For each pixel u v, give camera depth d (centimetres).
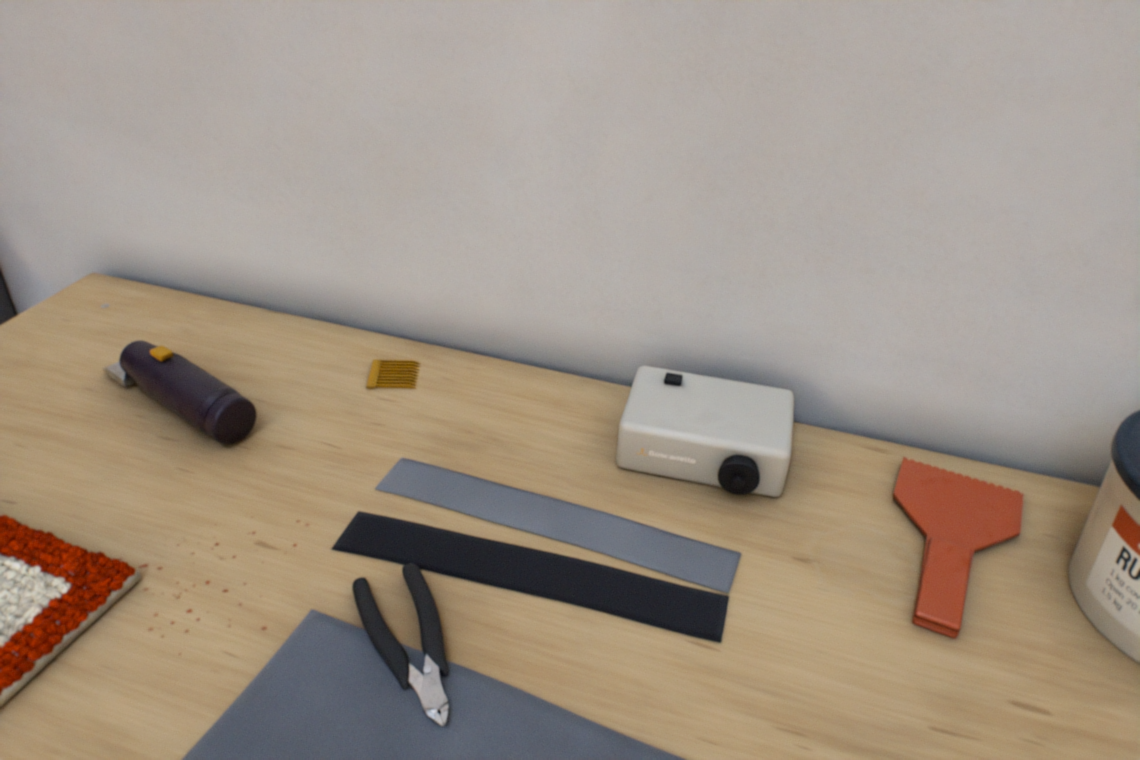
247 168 81.8
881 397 73.7
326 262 84.7
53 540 59.2
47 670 52.2
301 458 69.2
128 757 47.8
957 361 69.9
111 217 90.5
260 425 72.5
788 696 52.6
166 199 86.9
